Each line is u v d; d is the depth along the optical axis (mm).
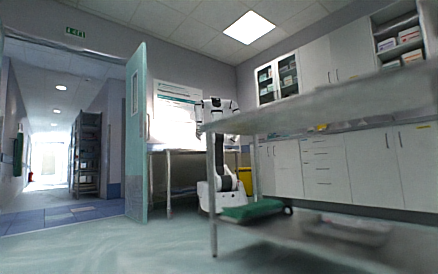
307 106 889
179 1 2547
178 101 3338
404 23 2080
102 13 2679
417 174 1736
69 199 4334
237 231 1801
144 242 1645
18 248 1648
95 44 2670
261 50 3762
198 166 3431
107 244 1641
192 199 3272
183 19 2865
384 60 2370
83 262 1341
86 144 4841
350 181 2112
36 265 1331
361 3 2613
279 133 3445
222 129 1382
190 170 3323
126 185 2616
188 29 3081
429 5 536
